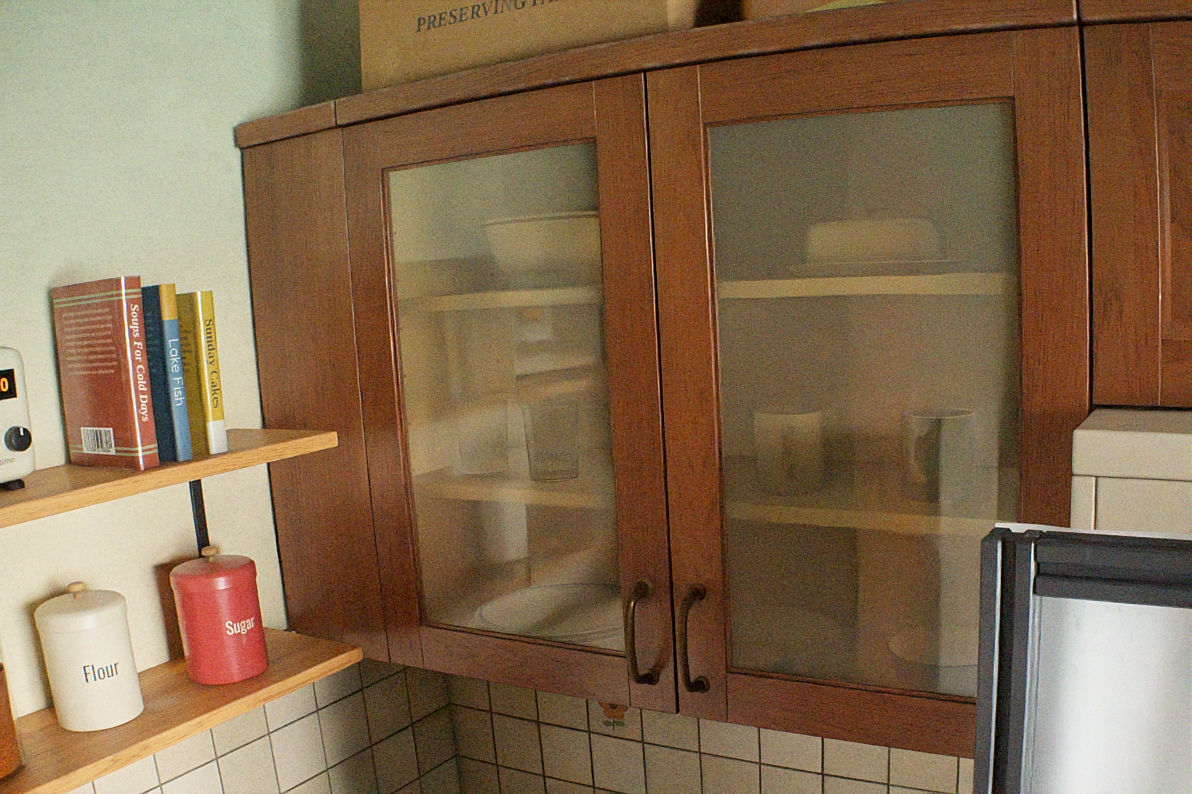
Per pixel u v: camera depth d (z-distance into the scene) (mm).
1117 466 833
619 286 1166
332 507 1449
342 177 1325
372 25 1266
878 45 978
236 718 1448
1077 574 558
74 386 1160
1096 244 924
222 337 1423
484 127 1207
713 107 1071
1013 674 580
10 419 1020
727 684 1204
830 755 1529
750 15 1082
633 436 1196
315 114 1312
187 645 1272
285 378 1445
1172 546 542
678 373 1154
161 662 1359
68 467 1181
